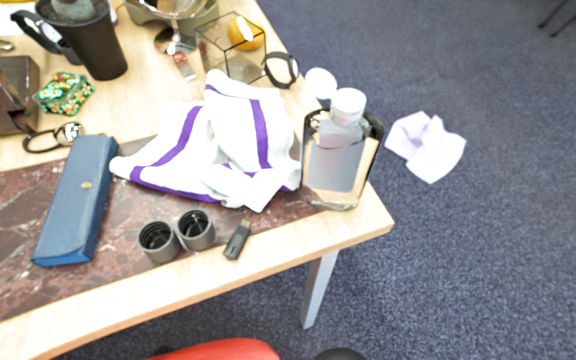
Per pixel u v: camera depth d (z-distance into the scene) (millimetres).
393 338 978
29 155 444
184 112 446
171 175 389
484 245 1150
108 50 498
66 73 504
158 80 536
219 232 375
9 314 327
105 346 966
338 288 1063
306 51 1813
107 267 351
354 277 1084
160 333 985
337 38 1886
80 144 419
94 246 361
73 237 344
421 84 1653
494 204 1247
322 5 2100
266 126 402
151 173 396
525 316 1020
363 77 1684
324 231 380
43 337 317
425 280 1079
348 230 380
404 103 1572
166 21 586
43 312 329
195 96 514
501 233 1177
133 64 560
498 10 2046
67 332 318
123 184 414
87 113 491
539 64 1735
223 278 348
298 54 1797
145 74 545
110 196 403
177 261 359
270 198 402
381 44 1853
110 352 957
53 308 331
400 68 1727
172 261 356
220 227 379
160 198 402
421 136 1367
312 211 391
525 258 1124
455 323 1002
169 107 453
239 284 362
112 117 487
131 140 460
